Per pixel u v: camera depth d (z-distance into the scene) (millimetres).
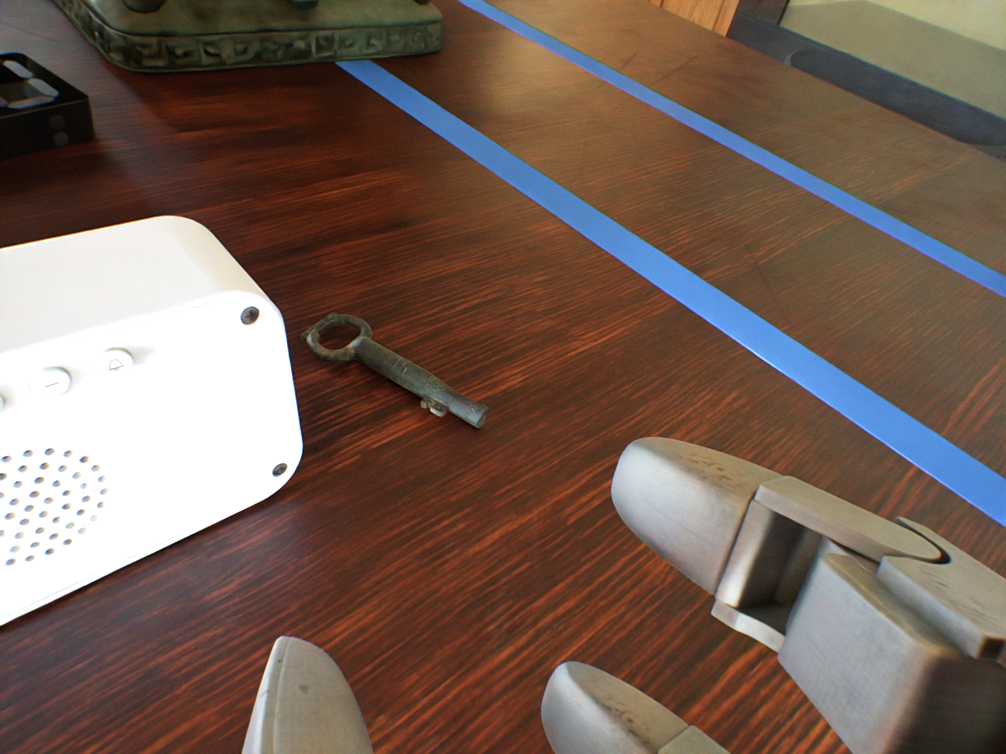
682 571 128
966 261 437
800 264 394
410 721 175
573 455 253
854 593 96
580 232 374
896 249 431
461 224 358
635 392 285
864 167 528
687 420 278
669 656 201
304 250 316
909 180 525
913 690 85
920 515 262
